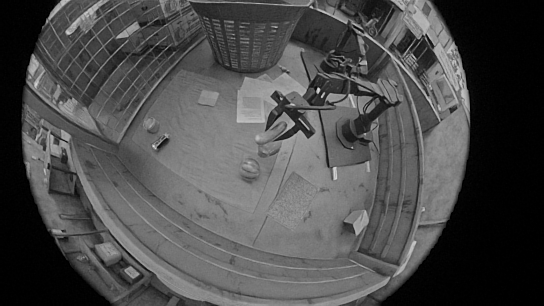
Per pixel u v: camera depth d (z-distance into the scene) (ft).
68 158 2.983
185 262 0.625
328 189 1.757
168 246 0.725
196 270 0.580
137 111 2.237
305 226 1.519
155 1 1.616
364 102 2.551
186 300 1.533
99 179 0.823
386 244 0.613
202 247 0.985
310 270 0.864
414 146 0.991
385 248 0.570
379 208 1.297
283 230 1.511
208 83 2.572
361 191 1.682
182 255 0.702
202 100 2.362
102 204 0.555
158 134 2.088
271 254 1.283
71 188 2.279
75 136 0.859
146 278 1.491
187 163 1.910
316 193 1.729
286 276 0.749
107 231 2.281
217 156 1.977
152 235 0.739
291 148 2.057
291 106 0.594
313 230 1.476
